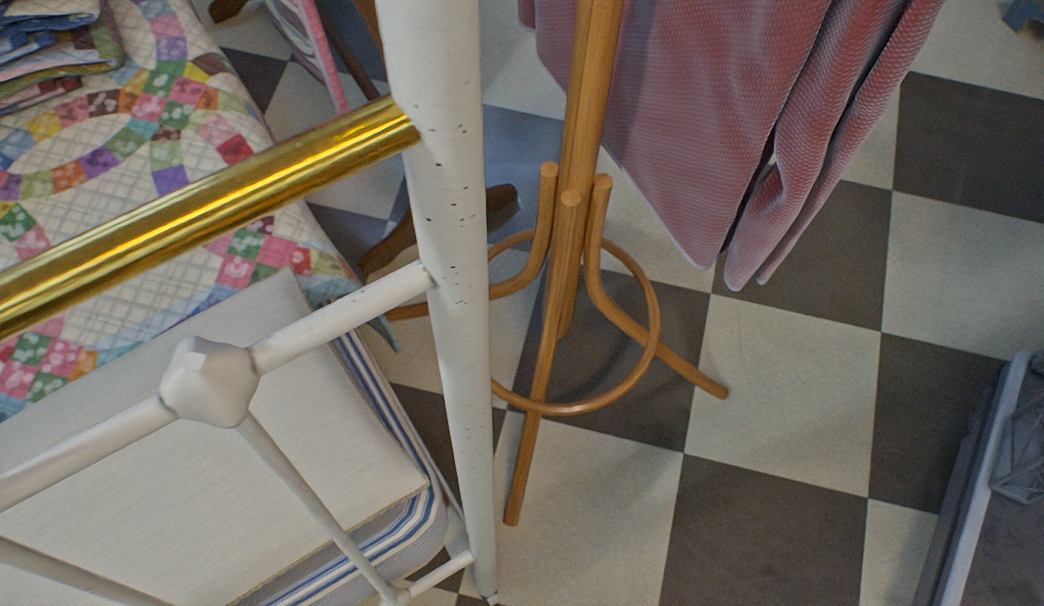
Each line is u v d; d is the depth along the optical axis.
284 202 0.284
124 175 1.090
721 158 0.835
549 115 1.766
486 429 0.599
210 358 0.354
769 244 0.855
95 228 0.268
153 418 0.361
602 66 0.846
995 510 1.273
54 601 0.794
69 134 1.114
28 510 0.823
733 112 0.788
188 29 1.198
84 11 1.055
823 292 1.618
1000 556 1.246
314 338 0.378
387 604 0.986
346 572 0.918
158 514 0.816
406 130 0.291
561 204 1.034
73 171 1.091
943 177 1.731
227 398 0.357
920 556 1.424
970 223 1.689
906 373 1.556
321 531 0.858
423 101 0.278
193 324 0.923
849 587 1.400
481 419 0.572
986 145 1.766
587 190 1.044
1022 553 1.248
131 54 1.165
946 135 1.773
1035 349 1.582
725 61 0.771
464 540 1.113
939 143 1.765
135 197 1.078
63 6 1.040
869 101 0.655
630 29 0.896
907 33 0.591
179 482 0.827
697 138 0.864
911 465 1.486
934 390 1.544
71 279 0.263
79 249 0.264
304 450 0.861
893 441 1.503
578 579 1.393
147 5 1.205
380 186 1.686
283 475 0.489
